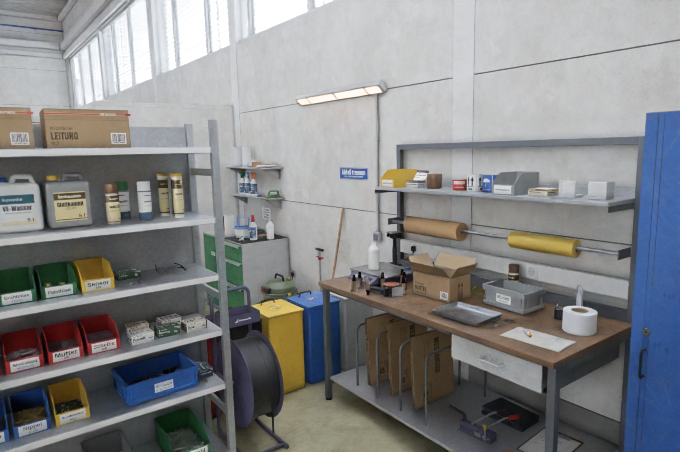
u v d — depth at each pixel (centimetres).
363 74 421.9
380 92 404.5
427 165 374.7
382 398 337.1
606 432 286.7
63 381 268.0
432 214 376.0
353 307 415.4
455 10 338.6
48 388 260.3
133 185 285.1
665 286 207.7
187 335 276.5
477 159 337.7
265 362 302.7
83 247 273.3
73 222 245.5
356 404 366.0
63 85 1492.3
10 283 248.4
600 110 270.0
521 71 304.8
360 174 438.9
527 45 299.8
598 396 288.1
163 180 280.1
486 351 247.1
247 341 313.5
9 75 1412.2
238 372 304.0
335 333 407.0
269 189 574.8
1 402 251.7
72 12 1338.5
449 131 354.4
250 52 575.7
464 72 338.2
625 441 228.0
